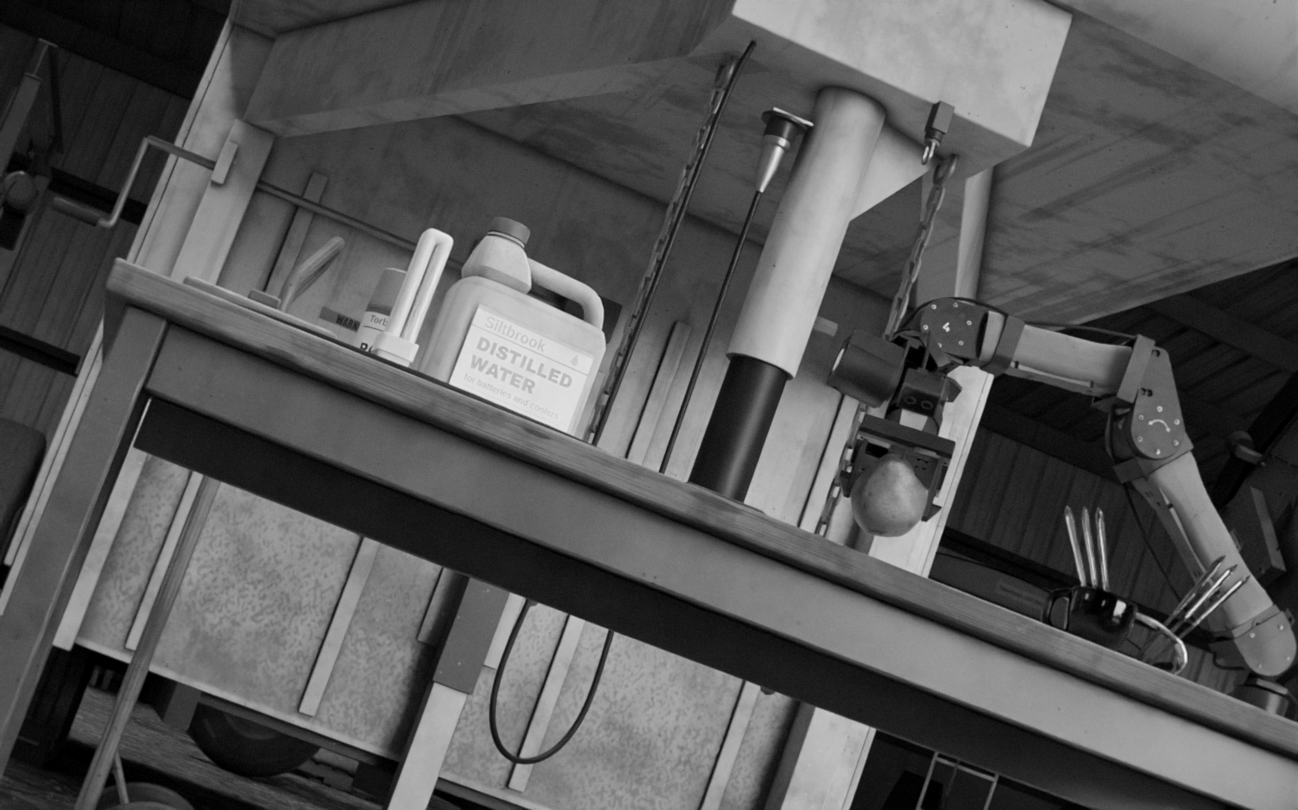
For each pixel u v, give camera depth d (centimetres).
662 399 516.9
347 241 503.0
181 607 484.8
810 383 528.5
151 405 232.6
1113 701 193.3
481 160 513.2
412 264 191.9
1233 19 329.4
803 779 504.6
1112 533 1988.9
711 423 329.9
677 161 486.7
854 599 188.0
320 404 177.9
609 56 368.2
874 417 222.6
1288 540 905.2
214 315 172.9
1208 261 427.3
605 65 368.0
